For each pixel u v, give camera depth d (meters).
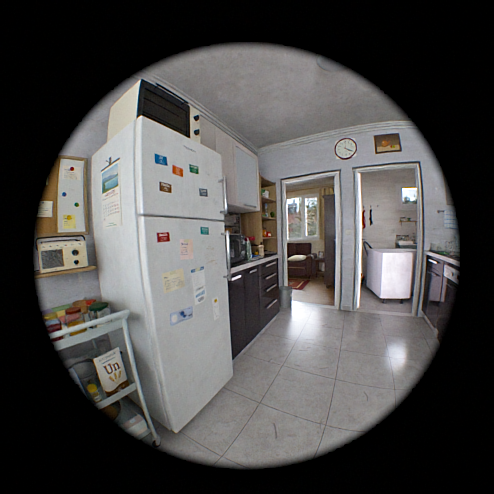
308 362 1.594
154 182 0.819
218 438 0.929
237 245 1.709
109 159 0.899
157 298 0.847
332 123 2.233
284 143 2.791
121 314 0.676
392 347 1.648
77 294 1.031
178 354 0.949
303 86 1.588
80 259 0.929
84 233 1.030
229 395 1.270
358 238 2.512
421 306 2.148
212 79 1.476
